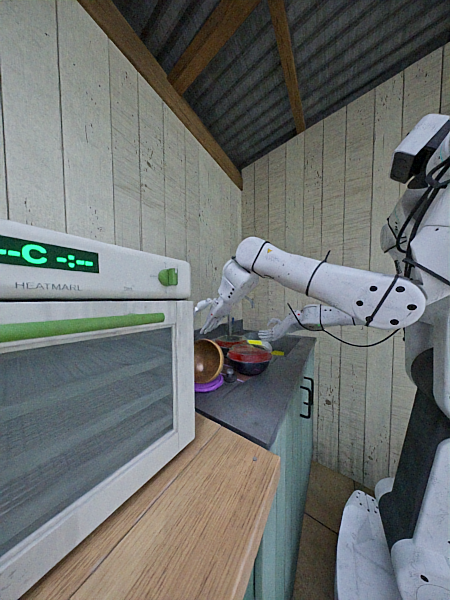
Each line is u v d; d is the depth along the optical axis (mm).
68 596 145
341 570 502
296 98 937
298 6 669
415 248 242
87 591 147
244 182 1378
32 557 140
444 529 332
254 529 186
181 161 856
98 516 178
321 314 696
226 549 171
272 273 406
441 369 315
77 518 164
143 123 685
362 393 991
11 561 132
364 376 983
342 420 1054
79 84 514
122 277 192
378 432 957
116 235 608
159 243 758
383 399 939
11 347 131
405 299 248
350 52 808
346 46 779
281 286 1239
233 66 826
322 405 1114
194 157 933
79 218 520
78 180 516
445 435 334
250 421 351
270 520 351
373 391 963
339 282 307
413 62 853
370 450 980
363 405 991
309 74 866
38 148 446
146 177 700
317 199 1085
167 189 788
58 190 479
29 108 431
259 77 863
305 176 1120
